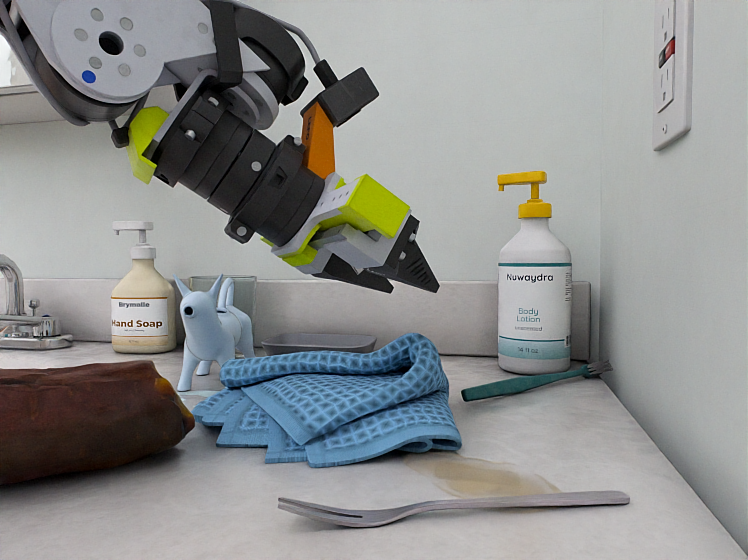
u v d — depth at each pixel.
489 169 0.646
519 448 0.330
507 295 0.543
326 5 0.686
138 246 0.670
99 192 0.778
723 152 0.274
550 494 0.255
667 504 0.254
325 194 0.343
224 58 0.313
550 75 0.625
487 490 0.269
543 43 0.625
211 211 0.736
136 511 0.249
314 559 0.209
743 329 0.250
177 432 0.301
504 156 0.641
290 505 0.255
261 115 0.359
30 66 0.281
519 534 0.227
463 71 0.648
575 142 0.621
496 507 0.252
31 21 0.261
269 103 0.344
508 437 0.350
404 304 0.655
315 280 0.683
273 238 0.356
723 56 0.275
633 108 0.465
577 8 0.615
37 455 0.265
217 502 0.258
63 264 0.798
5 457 0.258
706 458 0.295
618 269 0.521
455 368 0.570
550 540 0.222
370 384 0.348
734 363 0.260
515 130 0.637
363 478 0.285
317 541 0.222
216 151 0.321
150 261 0.677
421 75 0.661
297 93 0.377
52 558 0.210
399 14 0.664
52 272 0.803
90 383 0.288
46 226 0.803
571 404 0.428
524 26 0.630
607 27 0.584
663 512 0.246
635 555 0.211
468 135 0.650
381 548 0.216
